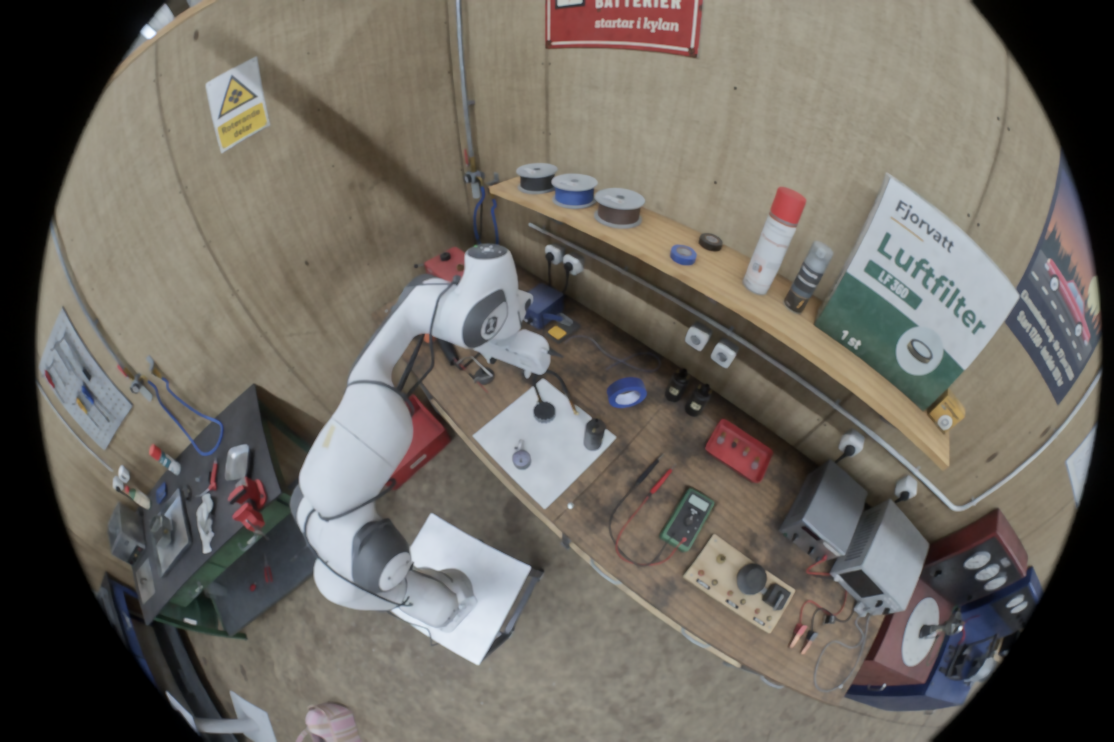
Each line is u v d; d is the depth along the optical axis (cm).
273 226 86.3
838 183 47.4
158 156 28.6
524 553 149.7
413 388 49.6
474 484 173.8
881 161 36.9
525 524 160.2
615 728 83.4
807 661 46.3
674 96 61.6
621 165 85.6
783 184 57.4
